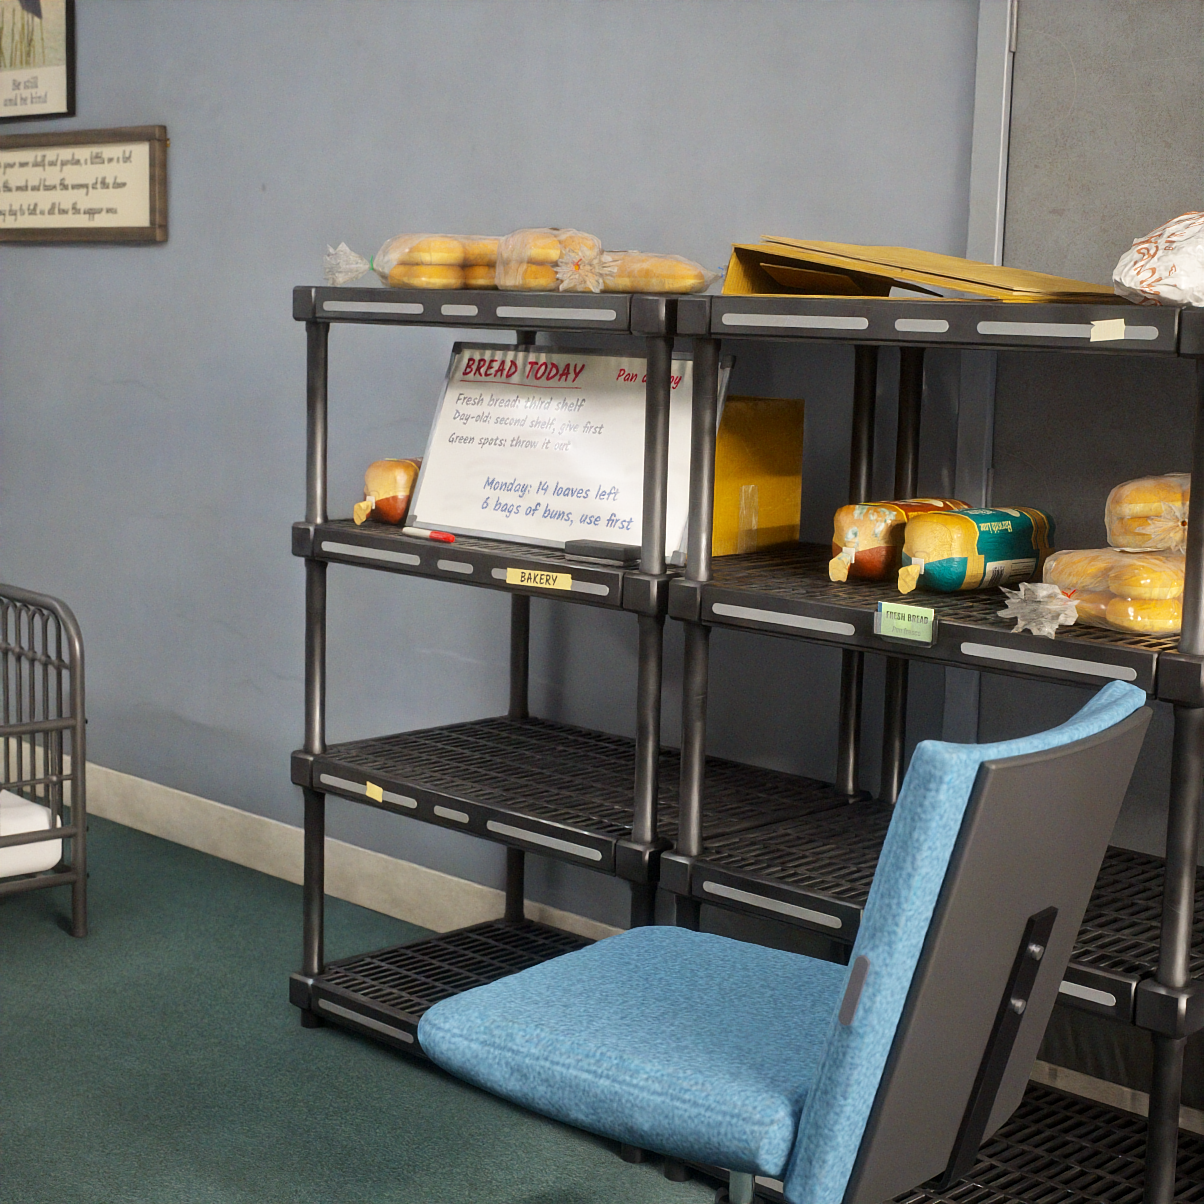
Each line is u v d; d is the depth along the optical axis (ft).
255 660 16.046
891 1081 7.105
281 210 15.346
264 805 16.125
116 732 17.496
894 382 11.649
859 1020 6.991
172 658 16.826
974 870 6.920
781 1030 7.988
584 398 11.488
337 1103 11.588
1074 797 7.277
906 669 11.541
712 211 12.466
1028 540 10.303
